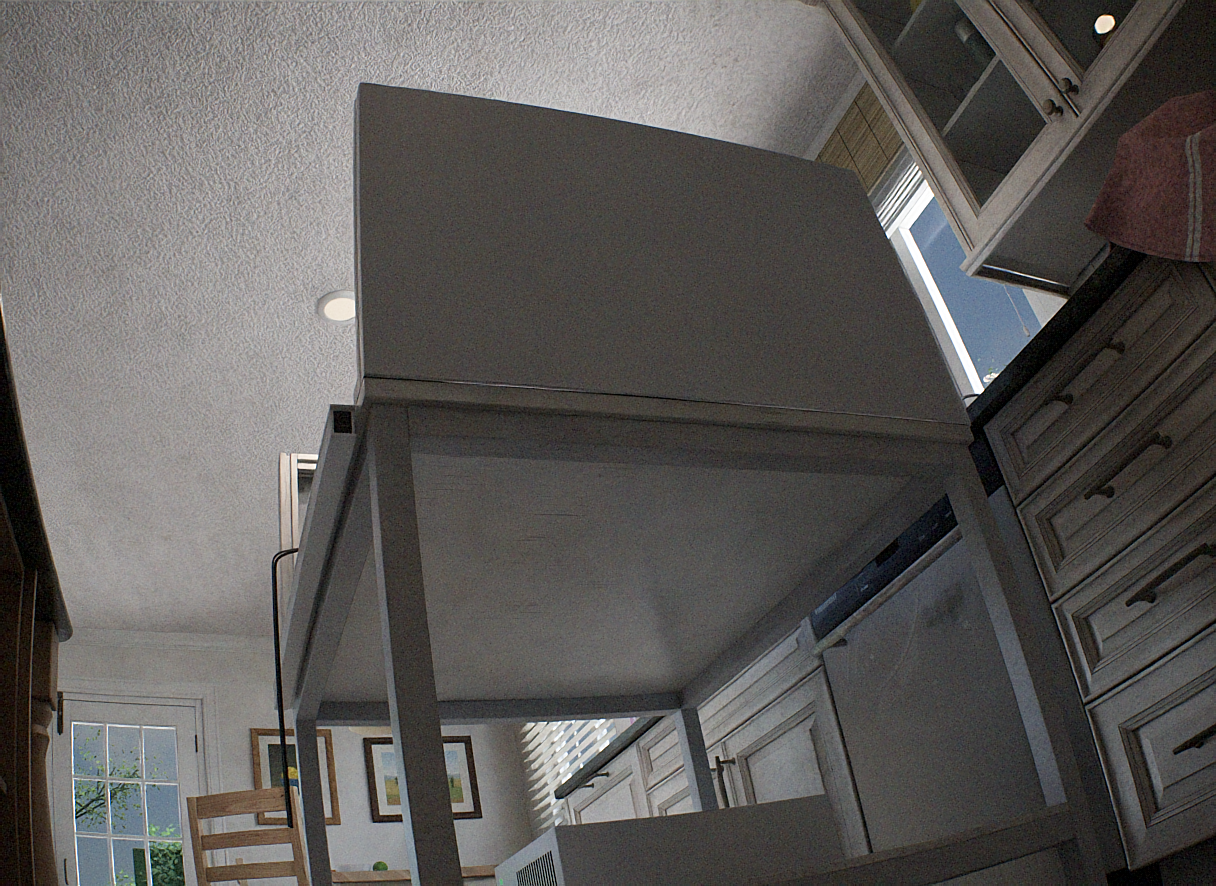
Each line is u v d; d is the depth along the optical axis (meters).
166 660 5.191
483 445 1.142
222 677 5.268
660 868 1.169
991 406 1.513
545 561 1.505
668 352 1.283
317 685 1.686
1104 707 1.268
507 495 1.324
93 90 2.350
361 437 1.155
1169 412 1.204
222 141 2.632
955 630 1.591
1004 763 1.445
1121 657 1.246
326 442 1.151
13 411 1.103
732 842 1.221
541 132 1.458
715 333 1.335
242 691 5.268
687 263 1.398
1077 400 1.367
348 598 1.413
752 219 1.515
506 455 1.167
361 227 1.222
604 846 1.163
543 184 1.388
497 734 5.679
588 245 1.346
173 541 4.425
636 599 1.684
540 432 1.161
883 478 1.473
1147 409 1.235
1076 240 1.965
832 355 1.398
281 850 4.840
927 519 1.677
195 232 2.903
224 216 2.877
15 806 1.194
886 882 0.980
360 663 1.731
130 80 2.362
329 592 1.388
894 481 1.489
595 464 1.296
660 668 2.004
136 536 4.331
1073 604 1.351
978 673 1.528
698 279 1.386
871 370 1.412
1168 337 1.196
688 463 1.254
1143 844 1.151
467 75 2.629
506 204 1.337
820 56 2.754
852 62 2.786
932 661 1.639
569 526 1.425
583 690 2.040
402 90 1.408
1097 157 1.746
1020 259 1.997
